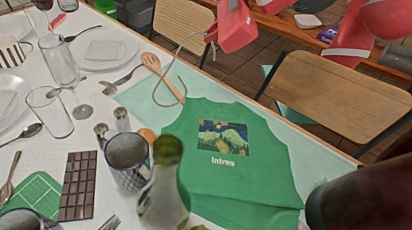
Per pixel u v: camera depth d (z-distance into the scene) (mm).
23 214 328
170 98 609
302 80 647
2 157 497
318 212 379
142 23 1854
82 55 730
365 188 308
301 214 412
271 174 461
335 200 350
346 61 686
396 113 535
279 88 703
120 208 423
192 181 448
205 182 444
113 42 768
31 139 528
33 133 535
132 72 667
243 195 423
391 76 1104
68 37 807
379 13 544
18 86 627
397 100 524
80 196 429
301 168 472
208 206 422
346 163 478
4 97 600
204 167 465
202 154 493
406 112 522
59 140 525
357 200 313
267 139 517
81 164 477
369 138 594
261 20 1450
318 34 1281
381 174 297
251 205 421
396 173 278
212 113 570
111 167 354
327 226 354
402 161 284
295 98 682
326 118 646
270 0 418
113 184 454
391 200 271
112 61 711
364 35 656
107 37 795
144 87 639
